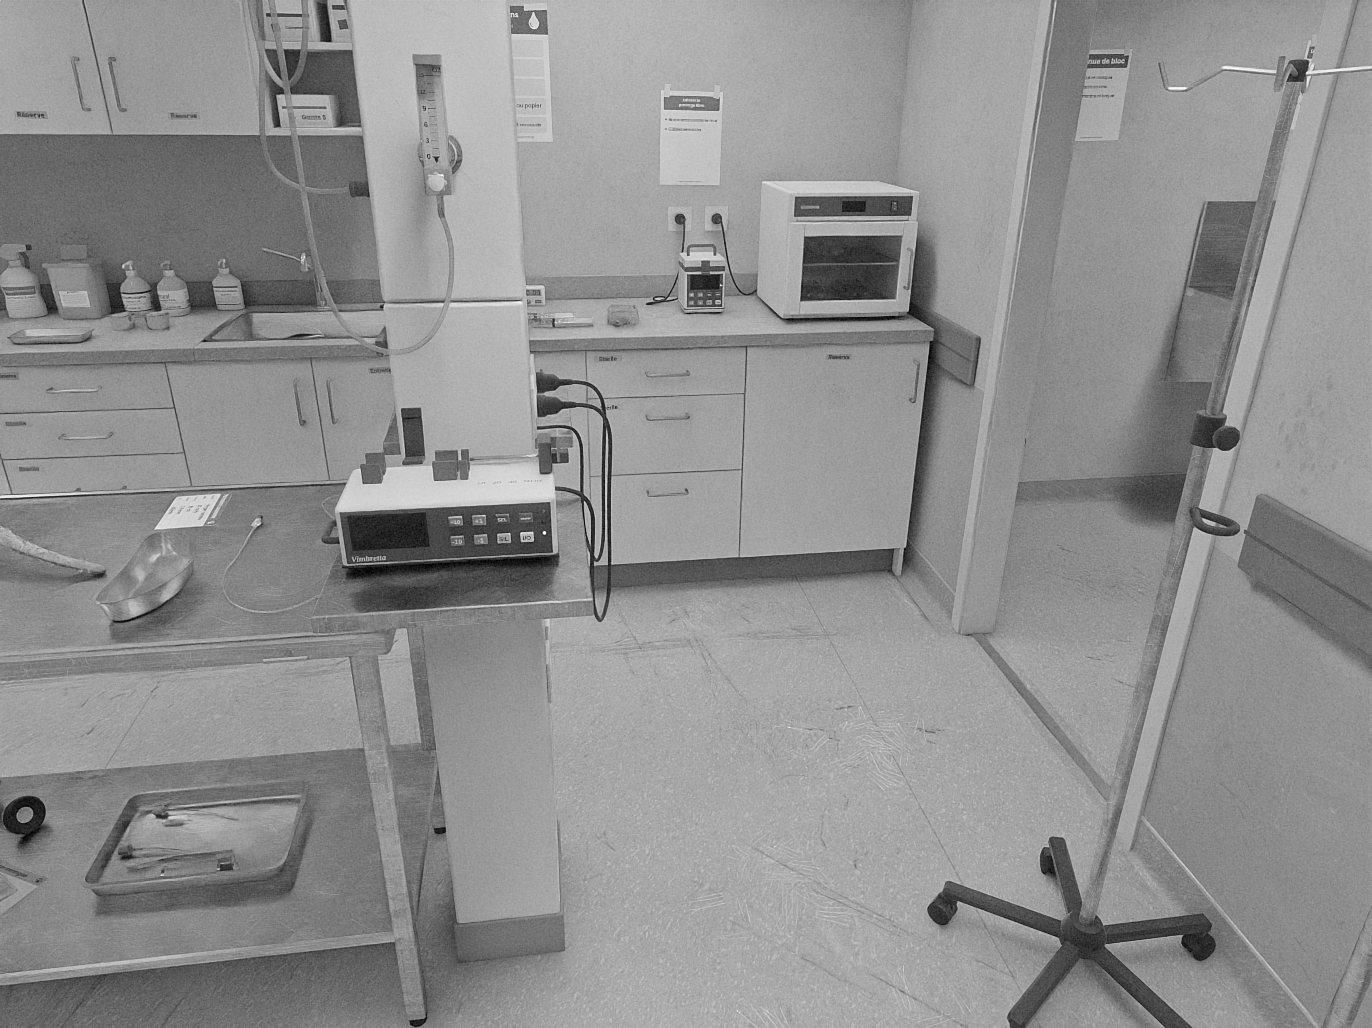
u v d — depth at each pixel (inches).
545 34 119.29
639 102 124.14
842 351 118.01
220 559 62.12
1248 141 138.41
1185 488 57.12
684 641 117.11
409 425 53.08
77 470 110.02
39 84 102.47
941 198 118.50
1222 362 53.79
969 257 111.63
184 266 124.02
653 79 123.27
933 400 124.12
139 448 110.05
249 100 106.01
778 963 74.03
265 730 100.11
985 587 116.69
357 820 74.63
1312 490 63.12
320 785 78.32
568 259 130.90
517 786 67.95
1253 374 67.22
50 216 119.36
